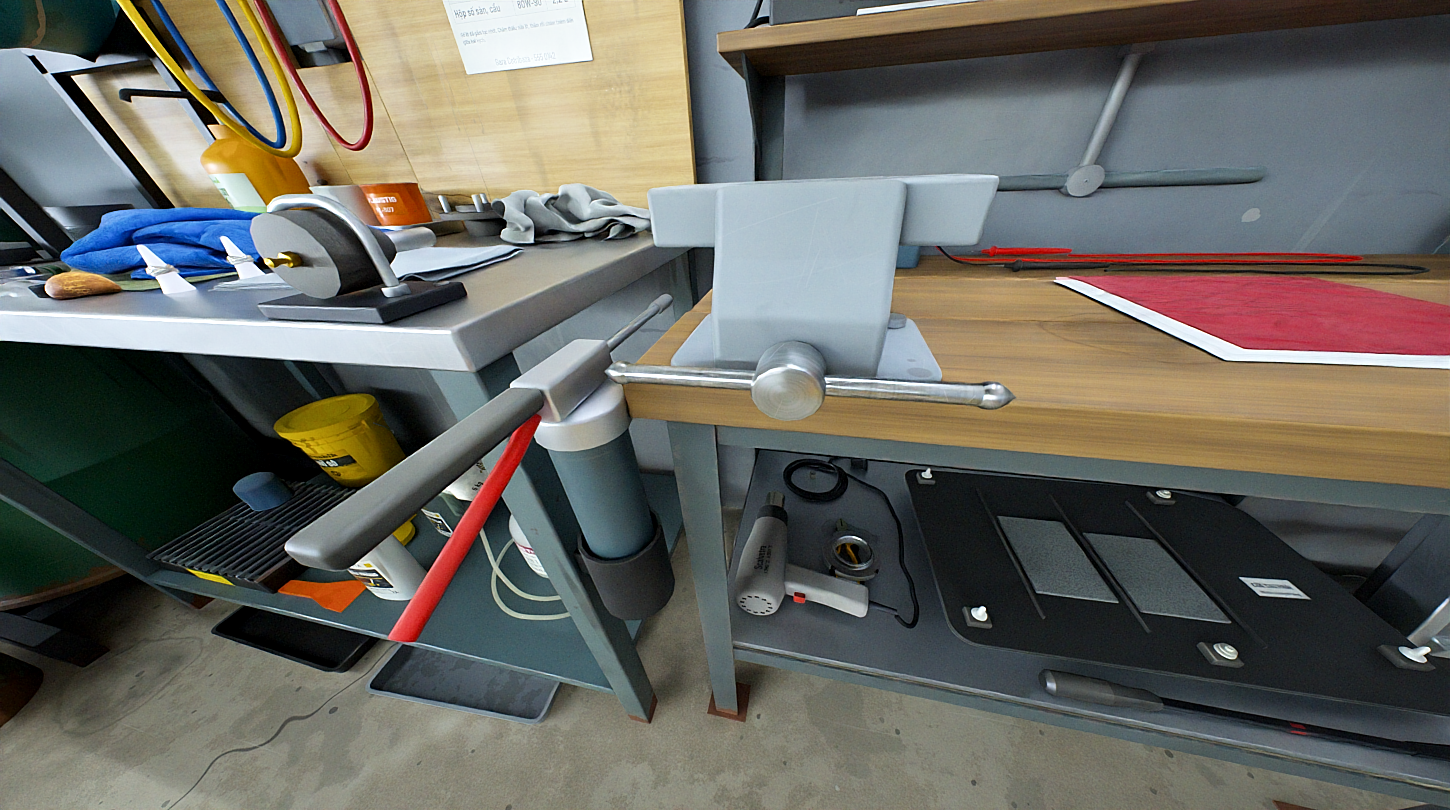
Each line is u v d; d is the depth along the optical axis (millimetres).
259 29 580
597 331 886
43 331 328
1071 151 544
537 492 340
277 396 1307
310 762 681
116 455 862
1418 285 382
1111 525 656
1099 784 618
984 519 677
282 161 683
